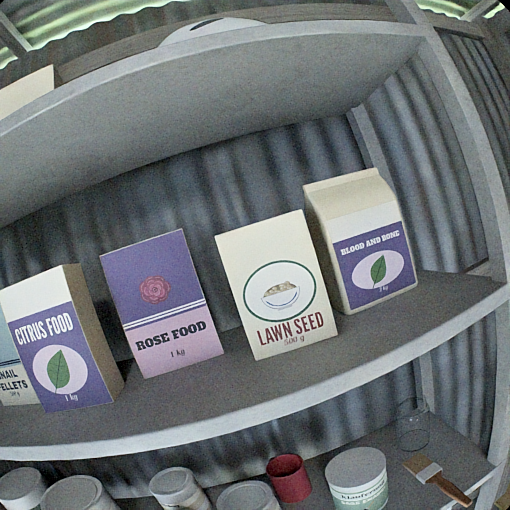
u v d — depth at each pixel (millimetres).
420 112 749
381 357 321
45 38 636
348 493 418
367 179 519
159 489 530
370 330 404
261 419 309
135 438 295
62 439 299
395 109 741
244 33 294
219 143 681
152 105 381
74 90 276
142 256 480
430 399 677
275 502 457
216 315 707
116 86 299
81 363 396
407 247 501
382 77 473
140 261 479
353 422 753
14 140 294
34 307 386
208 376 426
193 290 497
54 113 290
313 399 314
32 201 532
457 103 334
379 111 732
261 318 431
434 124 742
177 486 536
